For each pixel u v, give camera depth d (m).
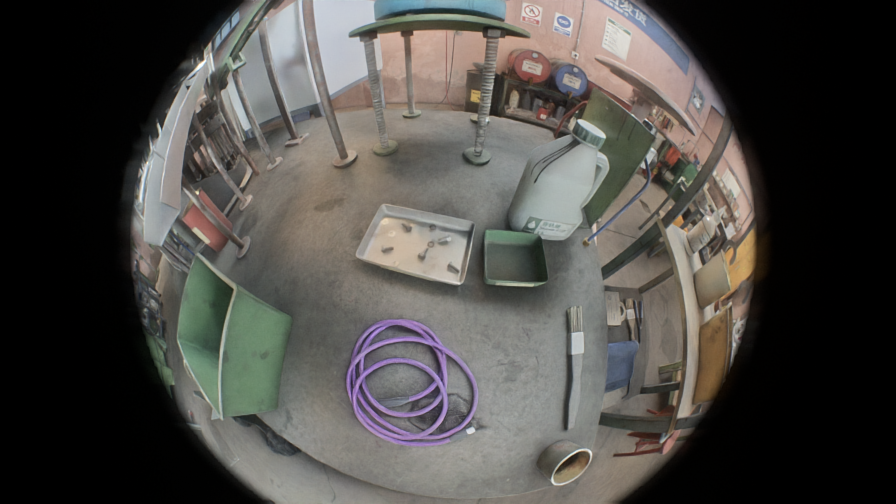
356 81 0.892
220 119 0.238
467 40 1.459
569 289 0.280
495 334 0.248
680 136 1.079
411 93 0.511
